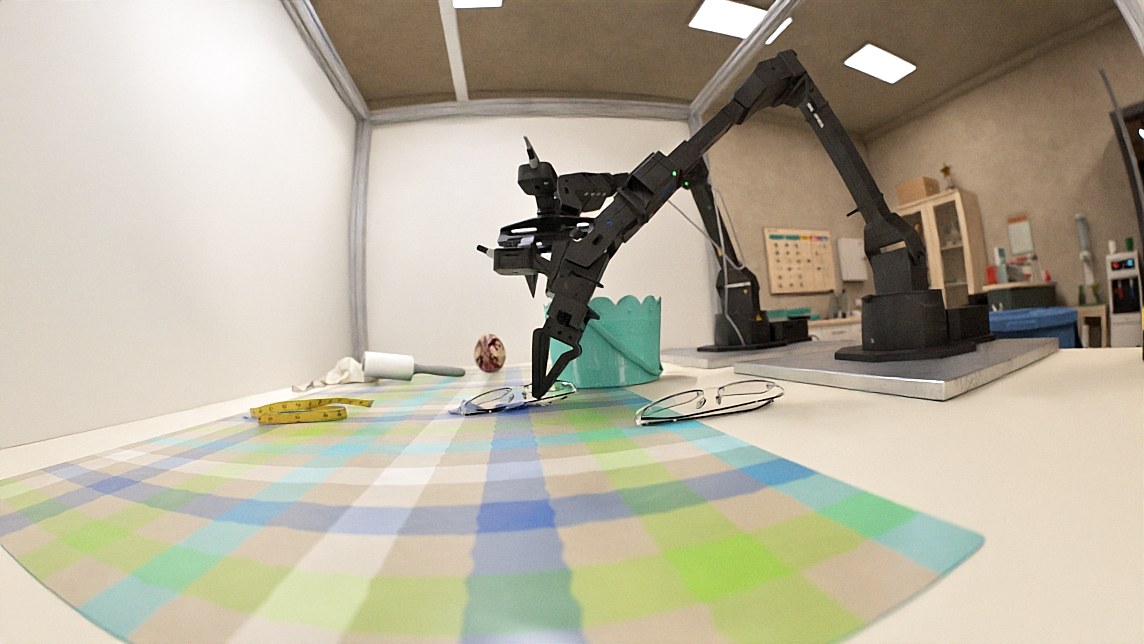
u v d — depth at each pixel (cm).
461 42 230.2
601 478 21.7
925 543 9.3
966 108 231.7
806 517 13.7
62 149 17.1
